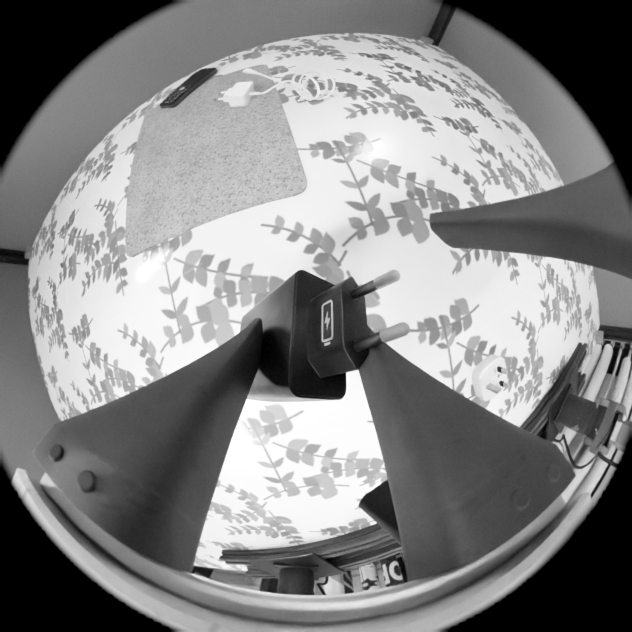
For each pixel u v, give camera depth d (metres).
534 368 0.223
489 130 0.206
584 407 0.125
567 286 0.215
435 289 0.222
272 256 0.223
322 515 0.236
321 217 0.221
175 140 0.213
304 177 0.215
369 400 0.070
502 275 0.219
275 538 0.241
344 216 0.220
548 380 0.223
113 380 0.233
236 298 0.225
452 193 0.216
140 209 0.218
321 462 0.232
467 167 0.213
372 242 0.221
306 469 0.232
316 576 0.203
